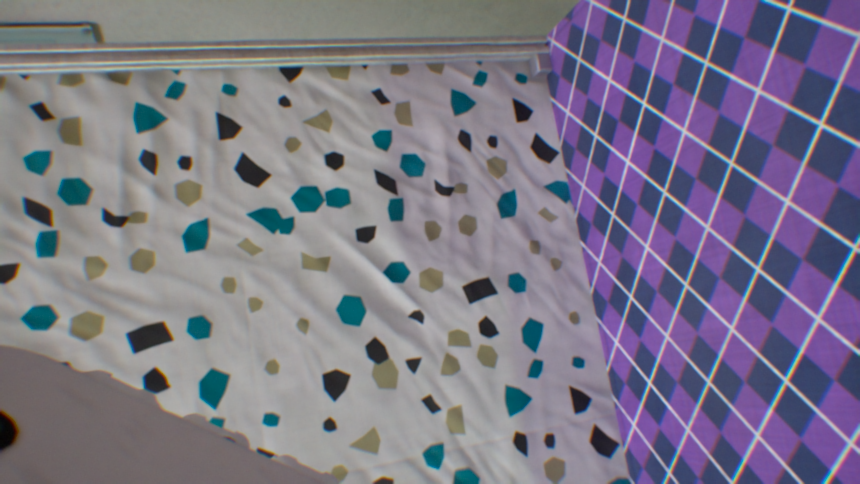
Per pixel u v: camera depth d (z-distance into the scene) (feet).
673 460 2.040
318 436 2.015
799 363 1.570
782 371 1.619
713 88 1.731
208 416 1.941
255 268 2.064
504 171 2.374
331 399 2.047
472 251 2.277
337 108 2.246
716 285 1.794
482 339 2.223
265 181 2.128
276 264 2.084
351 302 2.126
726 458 1.827
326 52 2.207
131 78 2.076
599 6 2.150
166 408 1.914
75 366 1.871
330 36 4.392
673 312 1.968
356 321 2.118
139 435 0.249
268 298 2.056
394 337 2.141
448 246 2.257
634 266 2.120
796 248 1.544
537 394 2.238
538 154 2.427
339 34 4.385
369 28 4.370
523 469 2.171
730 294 1.750
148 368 1.922
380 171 2.243
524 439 2.193
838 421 1.489
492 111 2.410
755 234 1.652
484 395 2.186
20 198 1.920
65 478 0.209
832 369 1.489
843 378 1.466
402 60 2.325
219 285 2.024
